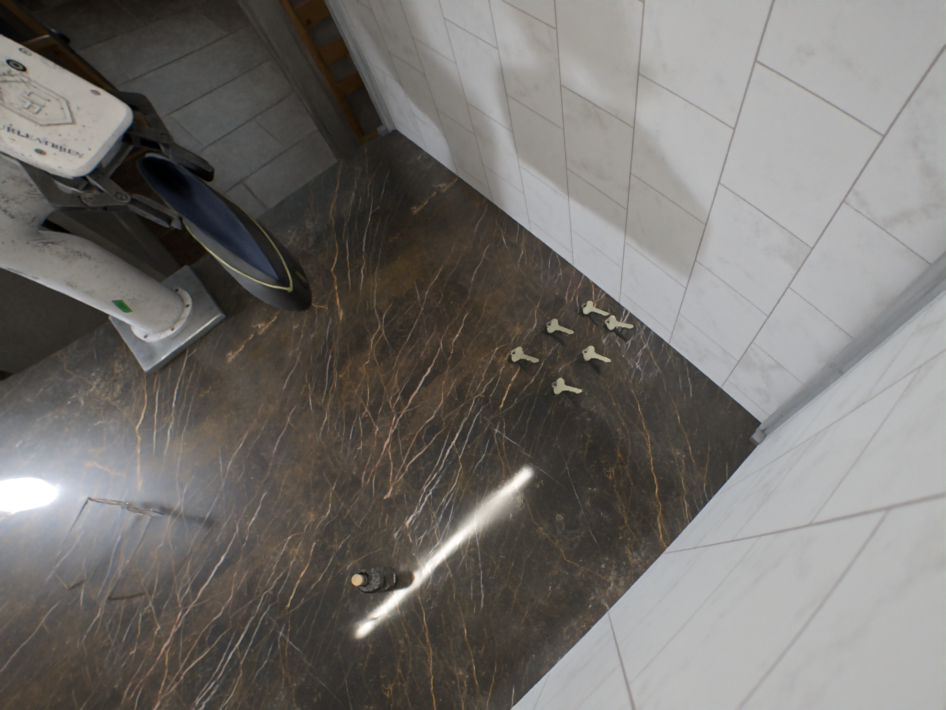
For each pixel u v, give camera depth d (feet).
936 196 1.004
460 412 2.545
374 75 2.900
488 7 1.641
